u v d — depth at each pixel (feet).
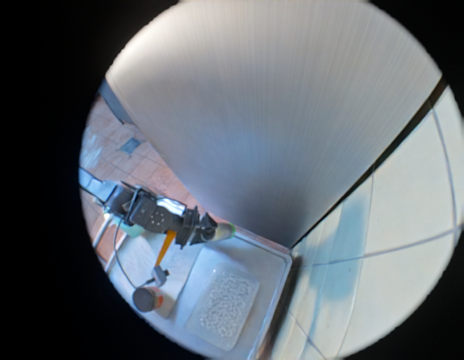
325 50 0.595
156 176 5.415
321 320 0.886
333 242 1.294
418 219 0.503
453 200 0.385
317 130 0.922
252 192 2.042
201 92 1.021
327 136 0.928
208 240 1.449
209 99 1.046
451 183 0.412
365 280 0.663
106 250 4.062
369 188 1.003
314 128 0.919
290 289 2.205
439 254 0.361
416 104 0.604
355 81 0.643
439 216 0.416
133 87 1.236
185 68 0.906
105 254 3.996
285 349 1.211
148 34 0.773
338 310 0.762
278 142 1.126
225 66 0.811
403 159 0.726
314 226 2.332
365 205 0.972
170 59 0.886
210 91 0.987
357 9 0.445
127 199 1.115
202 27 0.676
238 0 0.543
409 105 0.621
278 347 1.435
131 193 1.142
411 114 0.645
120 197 1.082
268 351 1.728
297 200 1.732
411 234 0.510
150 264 1.845
